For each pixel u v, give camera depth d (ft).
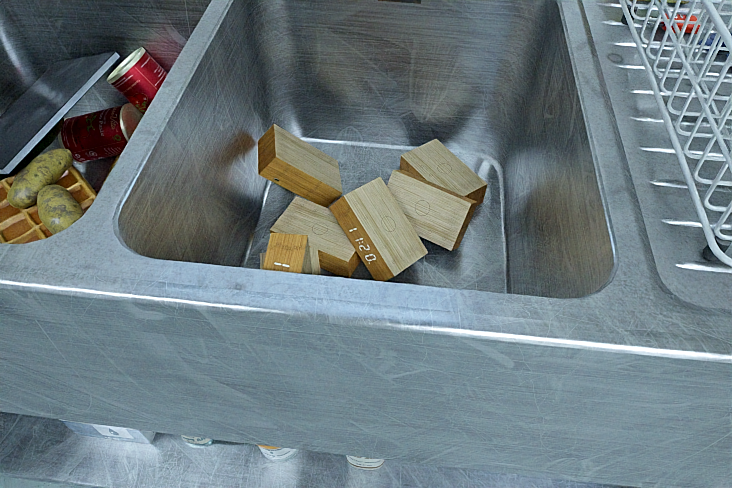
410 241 2.364
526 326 1.225
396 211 2.380
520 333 1.214
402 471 3.233
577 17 2.091
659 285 1.314
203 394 1.707
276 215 2.665
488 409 1.558
